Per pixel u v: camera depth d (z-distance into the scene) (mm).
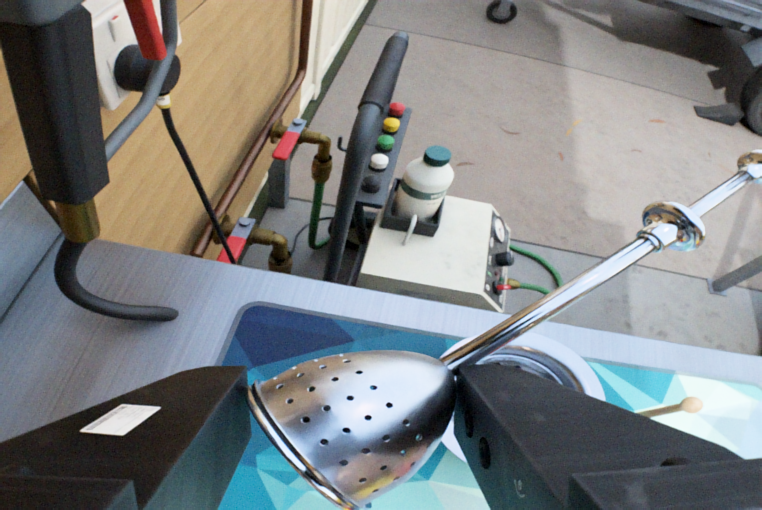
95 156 225
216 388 108
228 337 348
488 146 1790
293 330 358
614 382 368
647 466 69
